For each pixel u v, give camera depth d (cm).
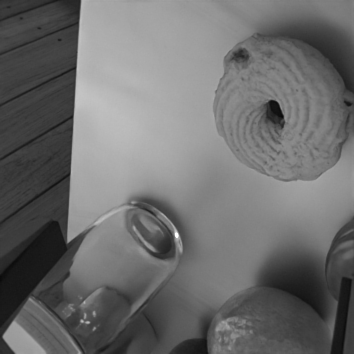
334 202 19.3
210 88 20.0
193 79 20.3
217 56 18.9
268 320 21.1
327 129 15.7
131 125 24.8
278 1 15.9
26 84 74.5
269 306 21.6
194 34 18.9
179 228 27.5
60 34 86.4
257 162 18.5
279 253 23.3
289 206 21.1
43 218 11.1
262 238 23.4
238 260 25.7
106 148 27.5
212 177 23.2
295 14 15.8
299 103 15.8
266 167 18.2
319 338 21.0
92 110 26.2
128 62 22.2
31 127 68.3
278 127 17.6
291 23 16.1
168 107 22.3
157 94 22.3
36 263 10.4
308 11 15.5
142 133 24.6
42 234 10.6
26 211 58.0
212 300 29.7
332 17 15.1
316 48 16.1
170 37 19.8
